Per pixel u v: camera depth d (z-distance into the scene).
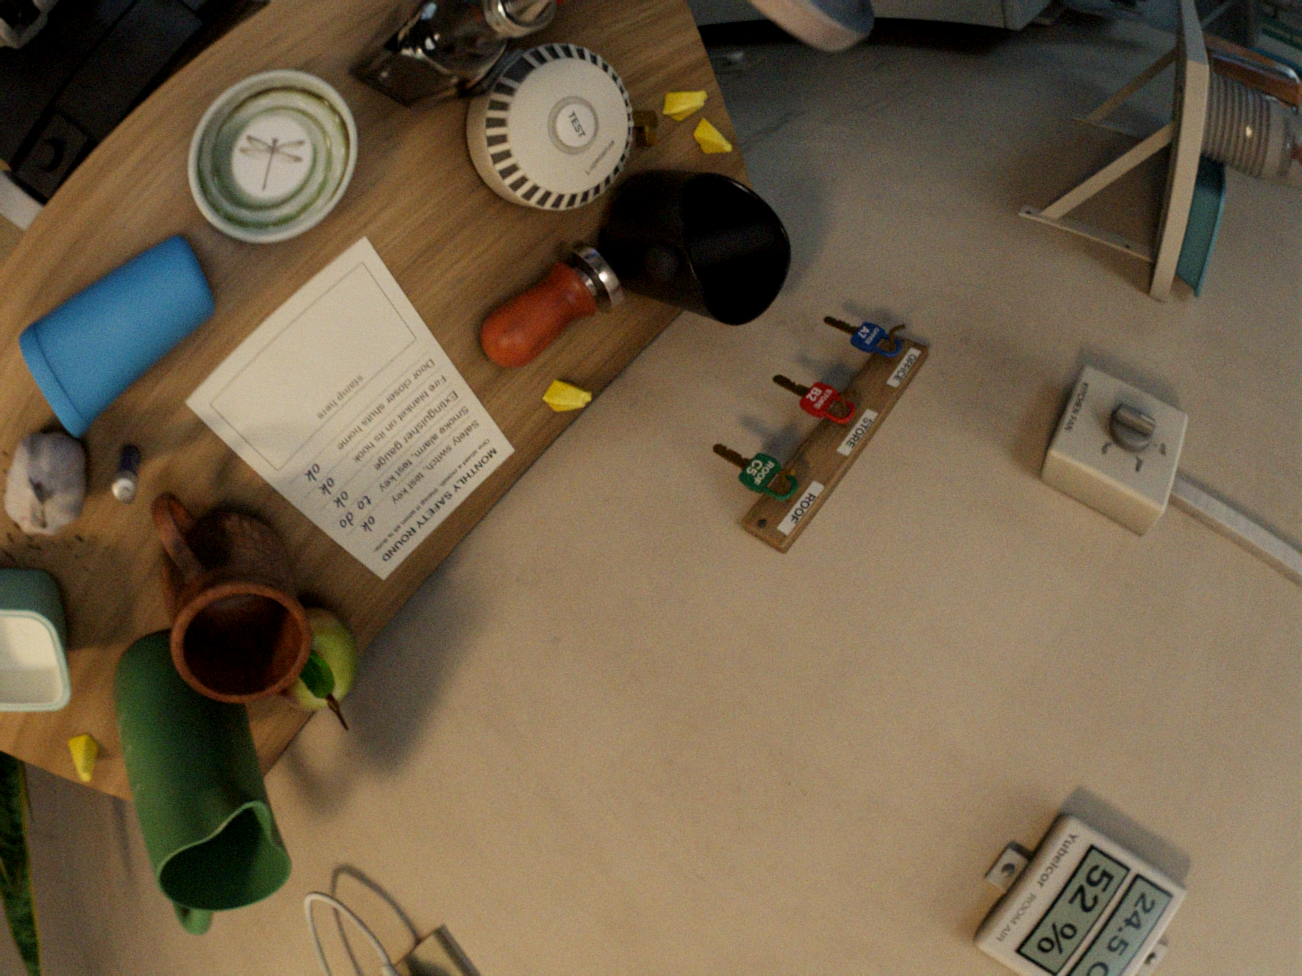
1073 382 0.341
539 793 0.331
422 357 0.364
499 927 0.285
